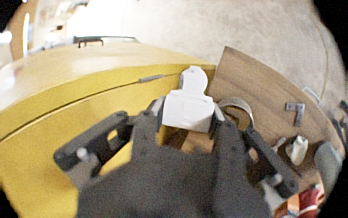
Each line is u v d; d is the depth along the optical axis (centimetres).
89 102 15.9
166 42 115.4
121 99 22.3
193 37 96.8
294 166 16.7
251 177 5.2
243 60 19.8
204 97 9.9
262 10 45.5
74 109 13.8
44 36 276.2
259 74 18.7
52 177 11.9
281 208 14.4
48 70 12.6
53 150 11.8
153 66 25.4
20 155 5.4
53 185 12.1
